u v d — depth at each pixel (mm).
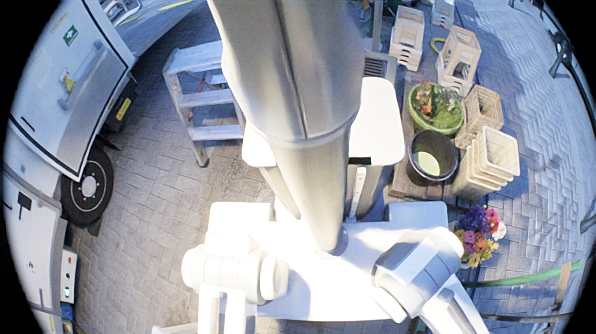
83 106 1172
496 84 1833
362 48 87
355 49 80
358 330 1326
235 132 1551
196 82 2181
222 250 430
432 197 1439
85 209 1523
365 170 349
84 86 1128
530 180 1469
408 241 411
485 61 1950
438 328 358
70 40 795
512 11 2481
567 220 1237
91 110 1266
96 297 1525
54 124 911
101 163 1656
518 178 1496
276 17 55
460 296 367
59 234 1178
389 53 1880
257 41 63
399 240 449
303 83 81
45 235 1001
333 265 562
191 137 1572
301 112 95
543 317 355
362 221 640
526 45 2073
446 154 1334
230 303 389
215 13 55
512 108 1722
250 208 632
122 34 2158
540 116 1654
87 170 1502
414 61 1839
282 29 59
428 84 1357
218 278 403
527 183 1466
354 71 89
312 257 574
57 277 1081
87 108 1219
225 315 381
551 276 462
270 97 88
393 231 572
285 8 53
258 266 412
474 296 1272
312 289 548
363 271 549
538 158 1516
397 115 360
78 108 1124
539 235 1294
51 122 876
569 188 1331
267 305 544
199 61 1199
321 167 153
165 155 1928
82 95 1132
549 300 1029
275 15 55
